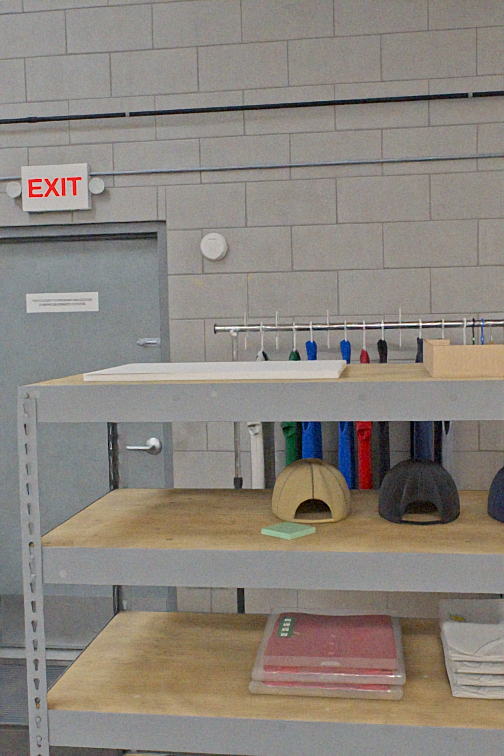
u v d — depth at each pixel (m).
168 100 4.071
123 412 1.681
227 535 1.786
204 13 4.020
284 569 1.657
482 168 3.892
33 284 4.356
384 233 3.971
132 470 4.348
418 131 3.921
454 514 1.862
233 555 1.669
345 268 4.006
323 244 4.013
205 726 1.700
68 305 4.338
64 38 4.121
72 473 4.393
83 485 4.389
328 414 1.626
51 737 1.747
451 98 3.840
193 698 1.784
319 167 3.993
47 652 4.431
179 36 4.043
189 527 1.861
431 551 1.632
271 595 4.158
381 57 3.924
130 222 4.164
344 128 3.965
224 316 4.101
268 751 1.685
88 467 4.379
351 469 3.516
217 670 1.923
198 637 2.124
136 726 1.720
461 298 3.942
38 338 4.371
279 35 3.979
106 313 4.313
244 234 4.061
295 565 1.653
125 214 4.134
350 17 3.929
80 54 4.116
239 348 4.101
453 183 3.915
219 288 4.095
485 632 1.866
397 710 1.710
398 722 1.659
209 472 4.161
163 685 1.850
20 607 4.479
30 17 4.137
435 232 3.939
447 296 3.950
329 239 4.008
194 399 1.660
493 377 1.659
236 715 1.704
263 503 2.083
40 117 4.102
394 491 1.869
